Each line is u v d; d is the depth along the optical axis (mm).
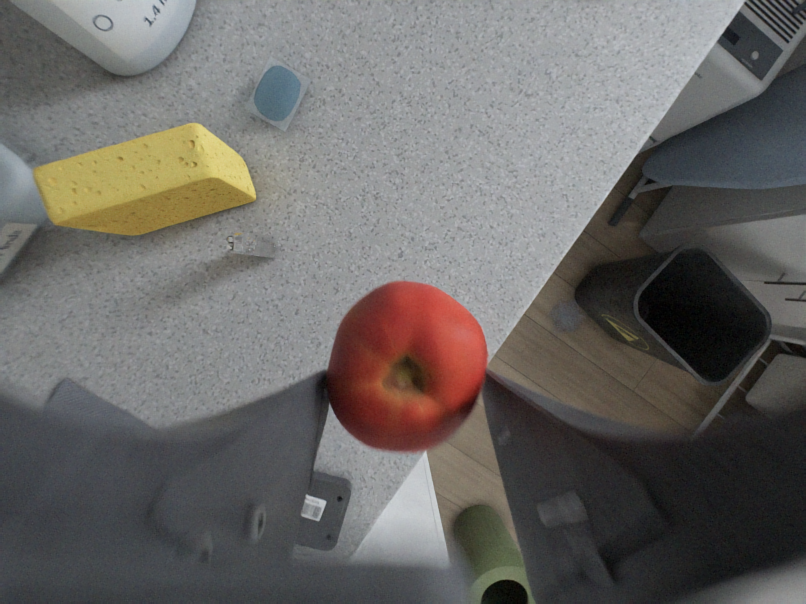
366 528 345
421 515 728
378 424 110
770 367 1183
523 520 97
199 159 229
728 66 751
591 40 314
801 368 1104
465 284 328
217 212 308
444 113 312
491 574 1016
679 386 1325
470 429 1291
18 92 290
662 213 1205
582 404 1308
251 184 297
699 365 1000
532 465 89
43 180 225
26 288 305
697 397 1334
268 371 325
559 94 317
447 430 116
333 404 119
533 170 322
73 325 310
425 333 110
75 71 291
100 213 235
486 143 317
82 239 304
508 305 332
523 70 313
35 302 306
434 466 1296
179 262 311
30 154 295
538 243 328
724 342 990
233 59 298
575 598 71
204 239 310
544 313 1266
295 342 324
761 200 872
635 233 1258
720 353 977
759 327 931
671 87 322
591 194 327
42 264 304
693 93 845
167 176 229
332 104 306
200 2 292
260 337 321
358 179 313
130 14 246
